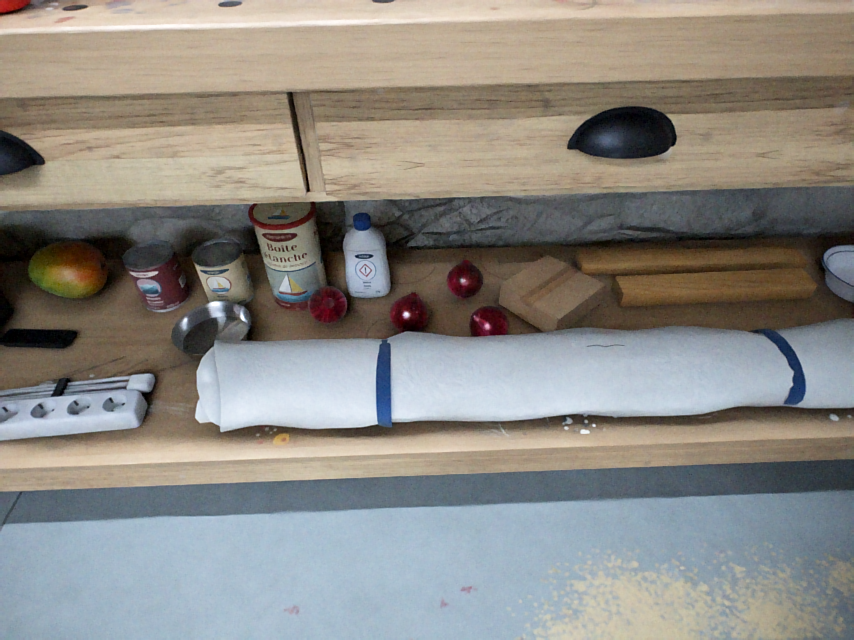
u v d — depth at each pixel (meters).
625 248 1.277
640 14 0.385
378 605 0.936
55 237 1.293
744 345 0.903
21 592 0.963
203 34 0.384
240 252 1.091
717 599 0.933
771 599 0.932
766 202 1.289
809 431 0.893
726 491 1.082
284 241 1.012
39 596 0.957
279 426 0.918
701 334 0.920
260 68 0.401
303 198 0.556
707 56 0.405
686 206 1.290
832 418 0.911
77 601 0.950
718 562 0.980
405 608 0.932
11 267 1.262
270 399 0.851
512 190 0.558
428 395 0.848
